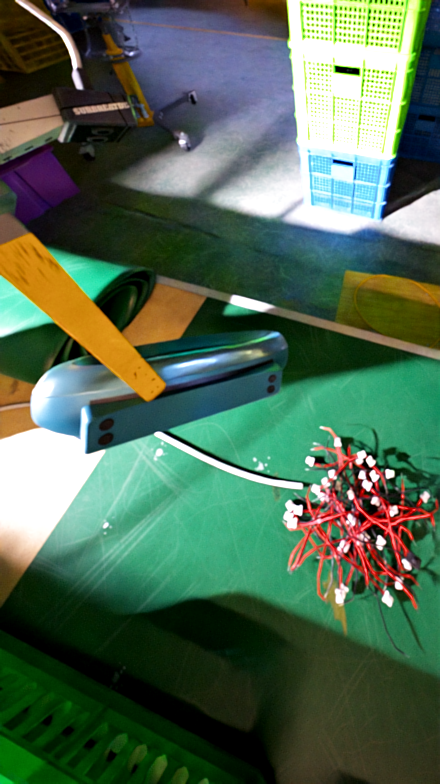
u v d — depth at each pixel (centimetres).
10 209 16.5
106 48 200.8
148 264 145.1
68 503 31.6
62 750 18.8
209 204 175.1
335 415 37.6
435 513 31.7
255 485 32.9
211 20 449.0
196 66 321.7
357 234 162.1
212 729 23.1
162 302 47.8
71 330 15.8
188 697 24.0
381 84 113.7
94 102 19.5
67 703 22.4
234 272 143.3
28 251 14.2
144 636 25.9
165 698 23.9
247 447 35.1
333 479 32.0
